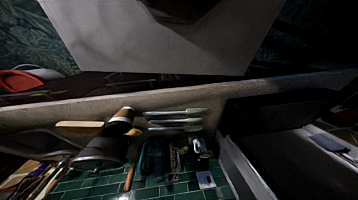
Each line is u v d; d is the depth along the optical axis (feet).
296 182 0.967
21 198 1.741
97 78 2.155
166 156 1.565
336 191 0.890
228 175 1.592
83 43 0.833
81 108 1.067
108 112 1.154
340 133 2.427
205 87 1.072
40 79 2.662
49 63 3.073
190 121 1.405
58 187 1.869
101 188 1.801
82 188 1.824
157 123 1.413
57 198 1.724
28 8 2.268
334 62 3.613
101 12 0.721
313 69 1.529
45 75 2.885
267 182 0.984
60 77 3.235
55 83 2.053
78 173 2.062
